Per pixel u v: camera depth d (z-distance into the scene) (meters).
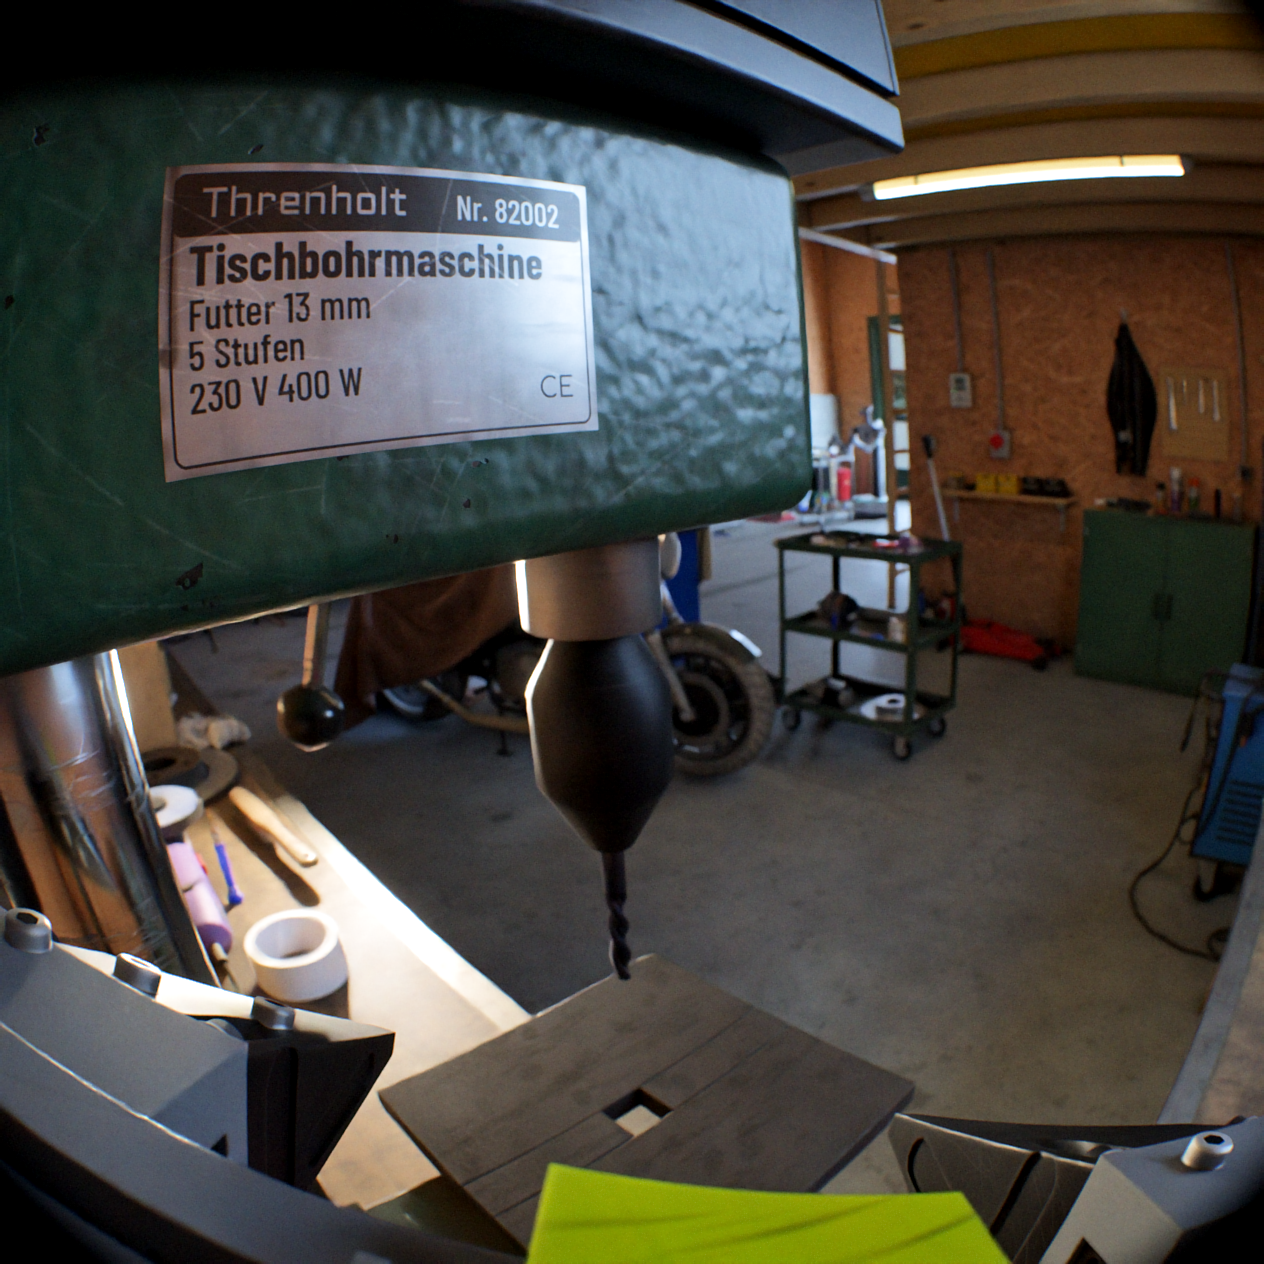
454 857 2.553
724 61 0.144
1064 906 1.953
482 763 3.321
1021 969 1.726
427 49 0.121
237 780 1.127
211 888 0.754
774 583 6.492
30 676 0.115
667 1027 0.346
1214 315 3.104
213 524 0.116
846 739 3.345
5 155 0.075
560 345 0.158
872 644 3.044
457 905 2.265
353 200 0.122
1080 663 3.793
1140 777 2.624
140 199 0.095
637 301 0.170
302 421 0.124
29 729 0.116
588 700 0.224
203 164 0.101
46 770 0.118
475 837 2.690
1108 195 2.684
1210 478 3.360
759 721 2.886
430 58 0.125
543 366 0.156
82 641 0.104
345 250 0.123
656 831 2.691
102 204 0.091
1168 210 2.912
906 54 1.917
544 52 0.130
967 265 4.172
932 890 2.165
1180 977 1.504
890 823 2.599
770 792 2.922
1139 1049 1.311
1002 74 1.867
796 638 4.905
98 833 0.128
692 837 2.634
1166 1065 1.227
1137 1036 1.356
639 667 0.232
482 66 0.133
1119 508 3.490
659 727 0.234
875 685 3.460
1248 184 2.133
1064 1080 1.299
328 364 0.126
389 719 3.872
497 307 0.146
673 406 0.182
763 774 3.079
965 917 2.003
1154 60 1.462
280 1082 0.069
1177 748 2.800
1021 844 2.333
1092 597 3.681
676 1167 0.255
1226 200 2.282
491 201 0.141
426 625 3.292
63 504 0.097
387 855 2.560
